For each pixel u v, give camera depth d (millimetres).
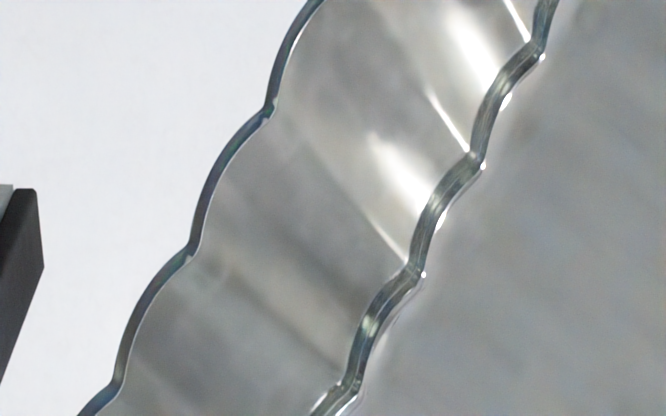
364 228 149
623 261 156
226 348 141
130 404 132
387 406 158
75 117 480
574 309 156
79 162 482
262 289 141
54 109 480
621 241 156
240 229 136
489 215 159
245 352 144
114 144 481
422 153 153
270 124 132
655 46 158
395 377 158
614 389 154
